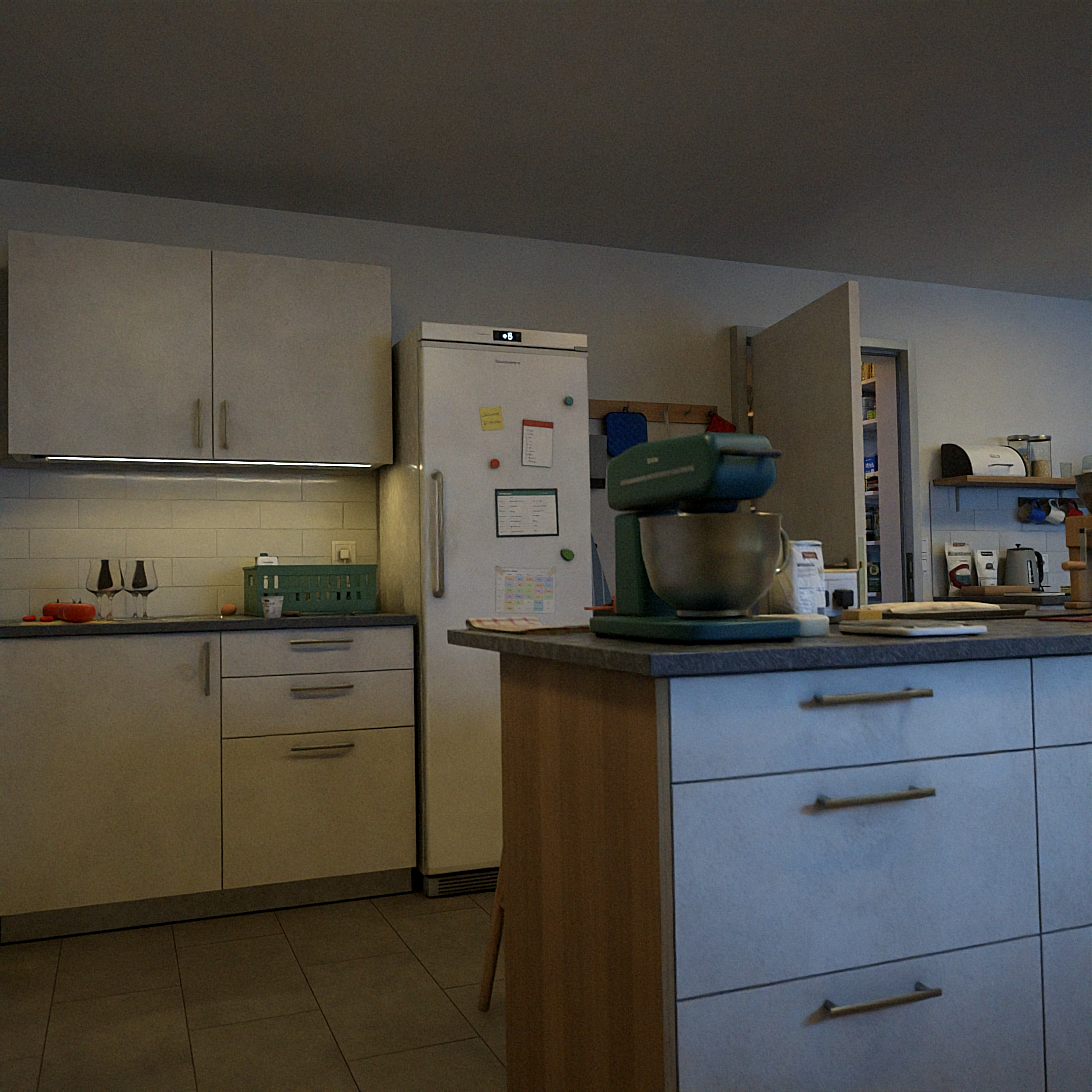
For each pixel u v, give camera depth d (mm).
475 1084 2120
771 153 3460
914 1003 1535
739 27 2668
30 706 2990
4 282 3553
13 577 3520
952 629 1632
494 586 3463
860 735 1520
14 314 3238
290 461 3544
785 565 1699
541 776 1782
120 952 2930
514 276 4237
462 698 3407
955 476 4879
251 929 3108
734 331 4562
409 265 4077
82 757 3034
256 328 3505
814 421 3974
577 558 3576
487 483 3468
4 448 3533
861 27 2678
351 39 2693
